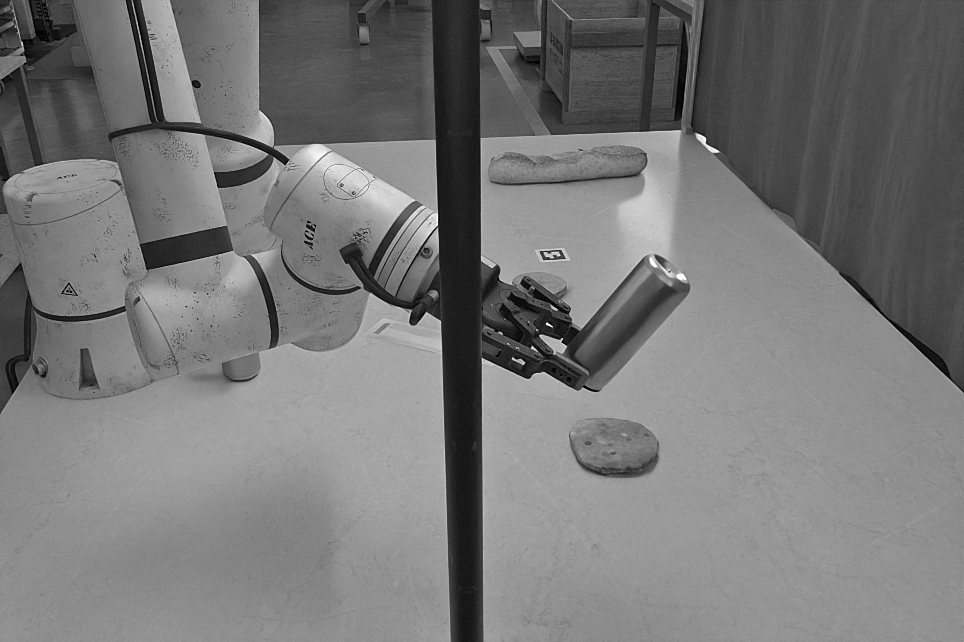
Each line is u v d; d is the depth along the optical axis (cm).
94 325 122.3
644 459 109.8
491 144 223.6
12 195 114.8
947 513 103.2
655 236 173.0
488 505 104.9
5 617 90.5
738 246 168.7
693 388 126.3
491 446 114.8
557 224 178.5
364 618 90.0
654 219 180.5
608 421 116.9
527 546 98.9
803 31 168.6
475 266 38.2
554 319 88.8
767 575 94.8
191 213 87.4
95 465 111.9
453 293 38.6
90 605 91.8
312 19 755.1
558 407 122.4
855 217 153.5
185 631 88.7
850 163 153.0
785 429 117.7
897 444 114.7
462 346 39.8
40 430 118.5
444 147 35.7
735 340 138.0
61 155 445.2
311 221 84.4
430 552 98.2
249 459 112.8
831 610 90.6
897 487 107.2
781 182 181.7
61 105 525.6
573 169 197.3
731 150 207.6
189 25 106.8
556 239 172.1
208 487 108.1
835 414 120.6
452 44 33.6
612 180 200.4
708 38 219.3
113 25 84.1
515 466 111.2
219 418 120.7
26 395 125.9
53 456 113.6
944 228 130.0
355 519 102.9
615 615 90.2
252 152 120.6
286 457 113.1
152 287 87.3
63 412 122.2
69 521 102.9
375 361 133.3
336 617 90.2
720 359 133.1
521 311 87.0
